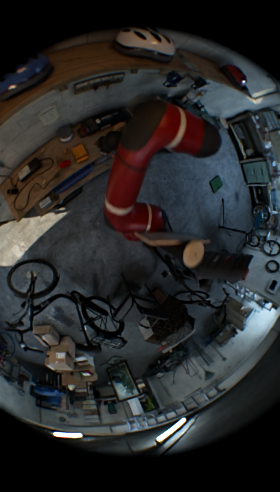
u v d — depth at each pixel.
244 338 2.981
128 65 0.124
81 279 1.764
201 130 0.173
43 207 0.998
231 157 2.141
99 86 0.315
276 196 1.969
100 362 2.433
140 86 0.428
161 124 0.156
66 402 1.423
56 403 1.117
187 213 2.065
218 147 0.208
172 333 1.370
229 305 3.300
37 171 0.595
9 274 0.996
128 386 1.956
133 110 0.735
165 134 0.172
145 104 0.139
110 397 2.239
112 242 1.785
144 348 2.734
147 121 0.154
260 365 0.815
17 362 1.558
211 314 3.380
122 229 0.517
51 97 0.238
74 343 1.996
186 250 0.336
